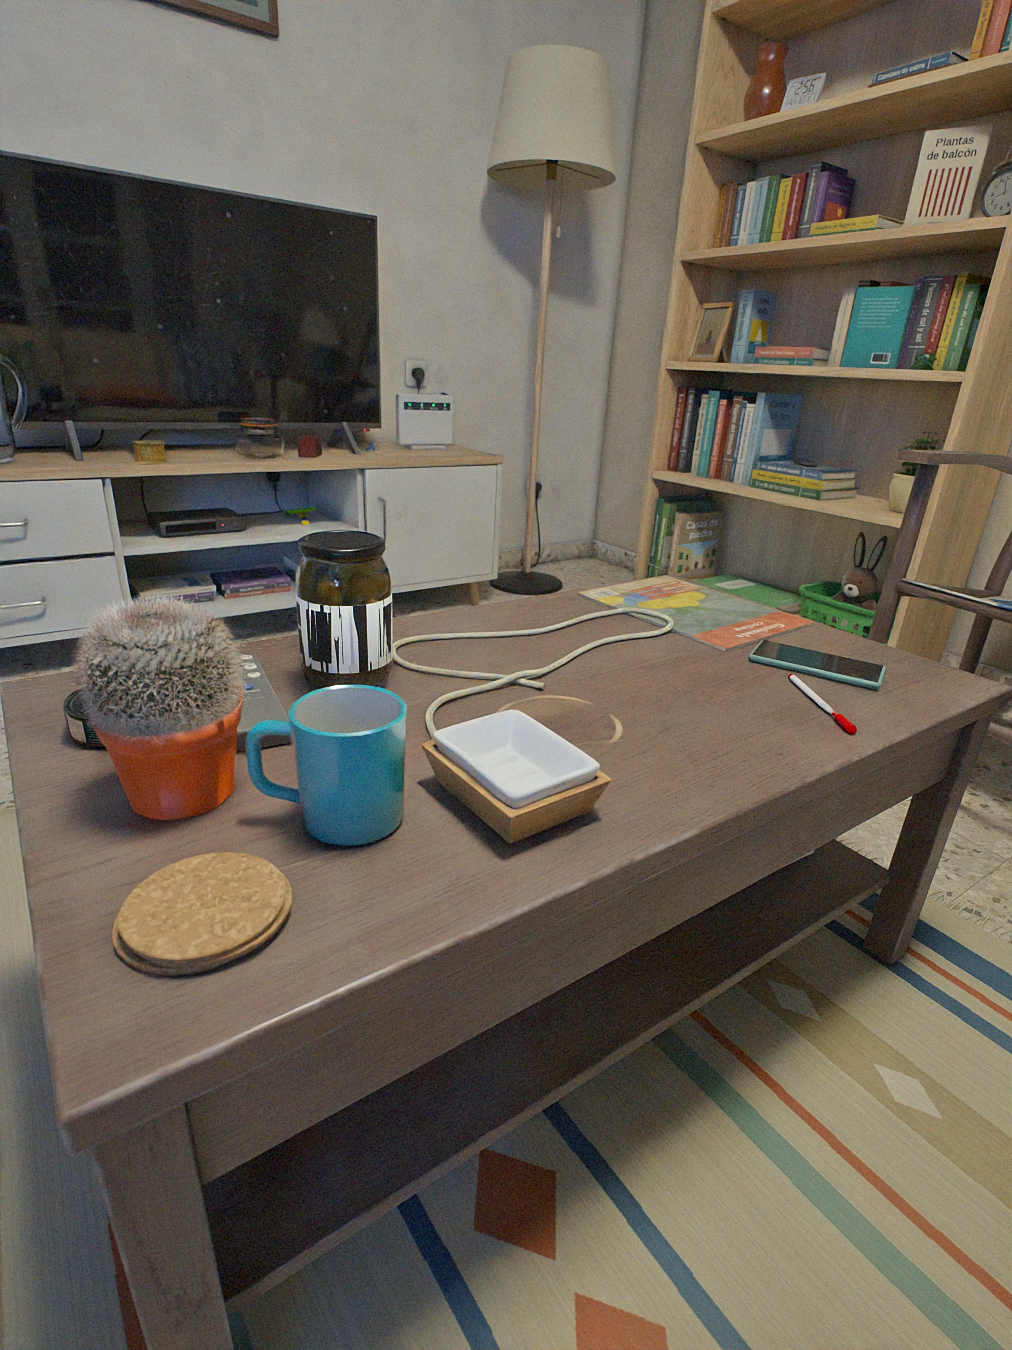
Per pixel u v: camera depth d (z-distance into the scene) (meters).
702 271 2.232
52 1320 0.601
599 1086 0.823
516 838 0.523
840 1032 0.909
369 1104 0.644
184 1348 0.440
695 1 2.289
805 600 2.099
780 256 1.997
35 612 1.674
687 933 0.863
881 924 1.016
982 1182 0.746
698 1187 0.726
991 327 1.560
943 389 1.907
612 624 1.000
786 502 2.033
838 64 1.961
